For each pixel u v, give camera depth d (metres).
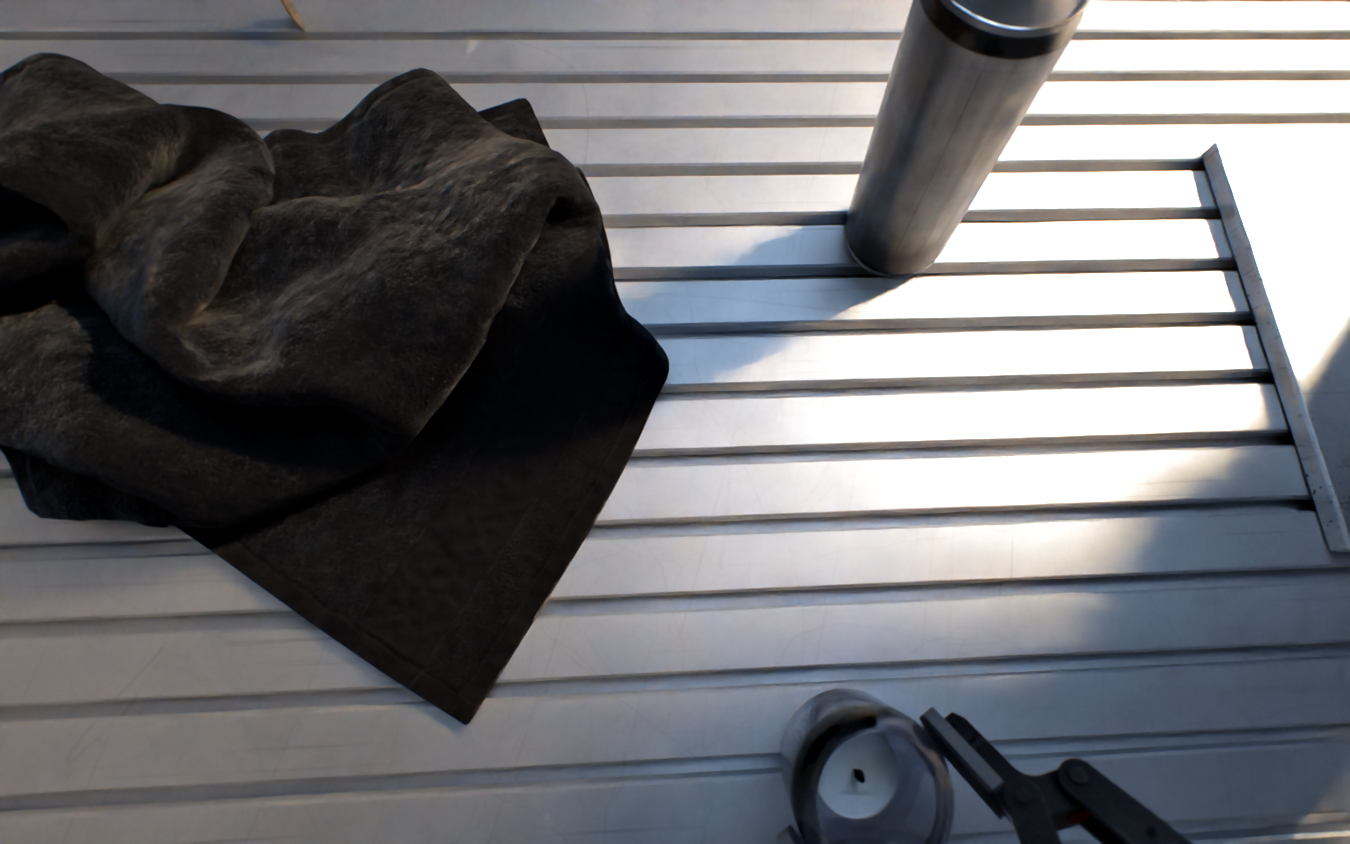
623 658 0.288
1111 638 0.299
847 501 0.315
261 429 0.277
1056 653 0.296
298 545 0.295
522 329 0.287
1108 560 0.311
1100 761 0.282
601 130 0.380
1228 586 0.310
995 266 0.365
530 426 0.315
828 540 0.309
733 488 0.315
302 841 0.262
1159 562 0.311
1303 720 0.291
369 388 0.261
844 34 0.416
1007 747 0.294
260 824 0.263
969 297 0.354
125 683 0.278
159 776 0.267
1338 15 0.434
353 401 0.259
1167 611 0.304
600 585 0.298
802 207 0.369
